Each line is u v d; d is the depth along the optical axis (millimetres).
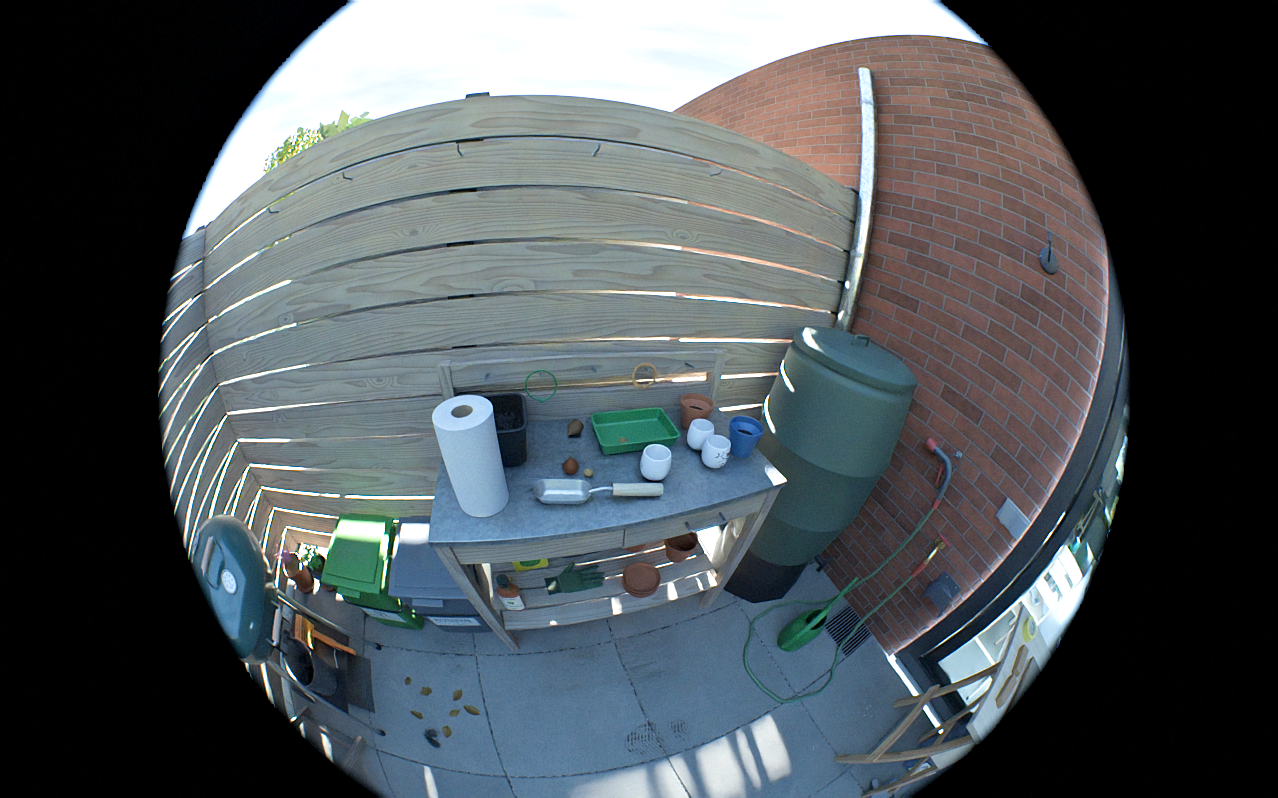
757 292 1066
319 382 639
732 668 918
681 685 853
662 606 1207
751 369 1227
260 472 565
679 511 689
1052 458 286
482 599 665
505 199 669
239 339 362
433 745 333
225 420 354
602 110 618
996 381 568
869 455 775
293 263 434
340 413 717
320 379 637
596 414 936
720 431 996
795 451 890
